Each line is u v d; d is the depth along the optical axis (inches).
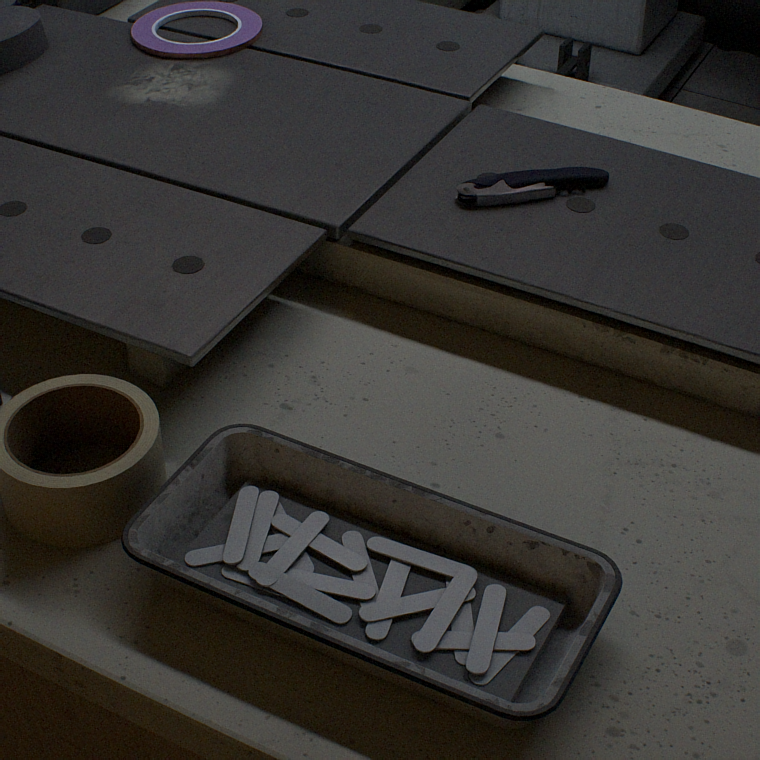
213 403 32.73
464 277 34.64
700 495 30.37
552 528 29.49
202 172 37.86
